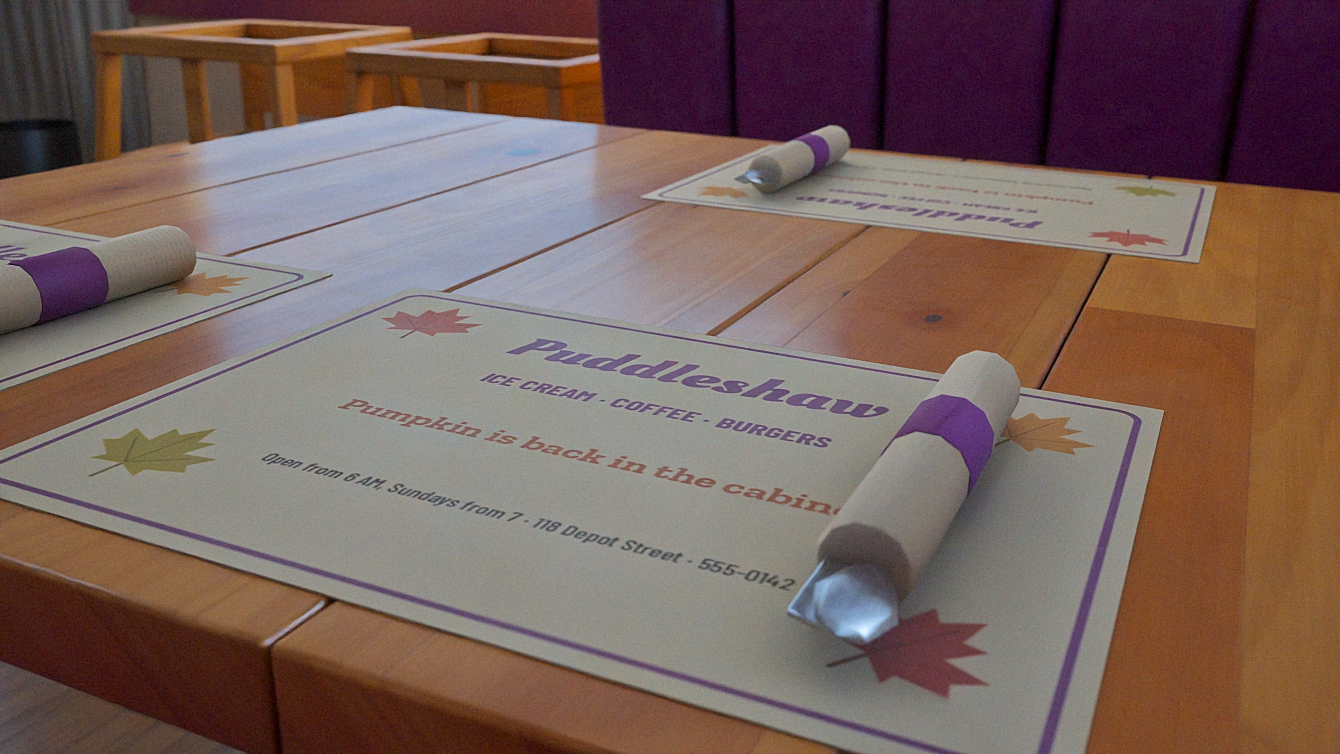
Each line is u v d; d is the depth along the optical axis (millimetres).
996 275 640
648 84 1522
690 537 354
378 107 2305
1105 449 421
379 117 1130
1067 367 504
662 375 483
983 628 310
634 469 398
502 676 287
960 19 1322
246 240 680
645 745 264
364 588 323
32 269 519
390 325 537
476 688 283
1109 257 699
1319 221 780
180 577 328
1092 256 682
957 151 1391
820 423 439
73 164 2717
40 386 461
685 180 866
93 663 332
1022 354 518
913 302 589
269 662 302
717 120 1507
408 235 698
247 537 349
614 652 297
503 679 286
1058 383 485
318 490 379
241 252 659
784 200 807
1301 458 419
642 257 661
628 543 350
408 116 1140
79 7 2773
